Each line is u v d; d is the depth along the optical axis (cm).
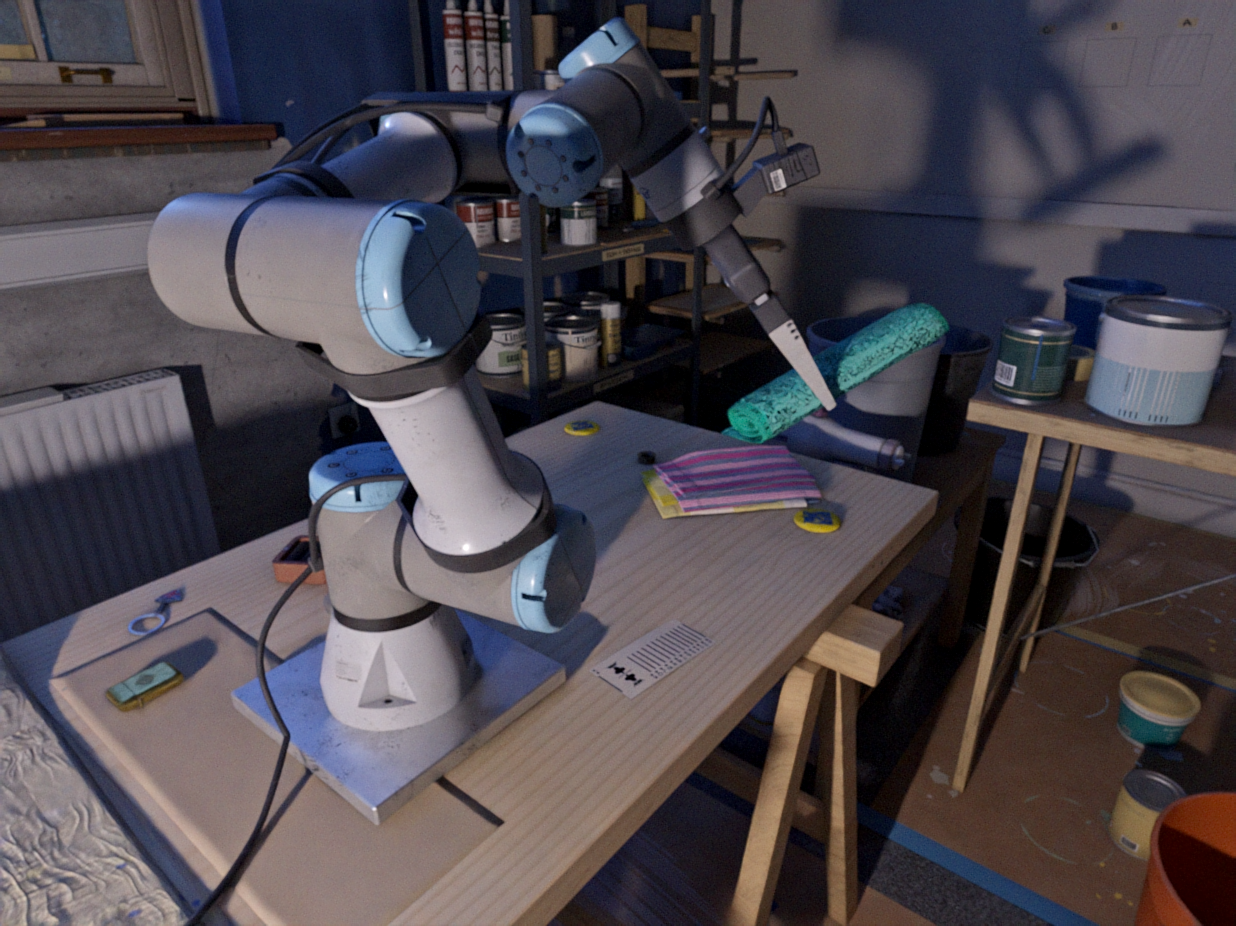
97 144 155.5
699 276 264.8
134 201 166.9
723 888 135.9
